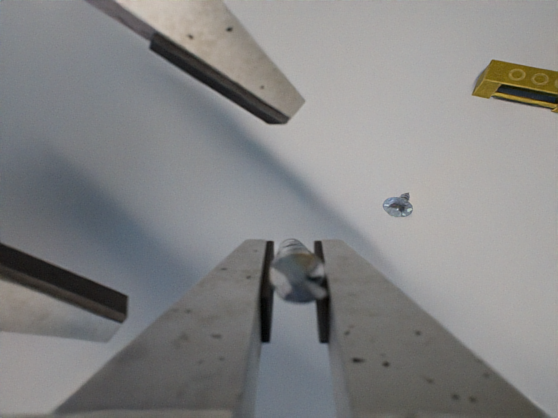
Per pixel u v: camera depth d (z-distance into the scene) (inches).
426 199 13.63
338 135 14.27
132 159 14.48
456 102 14.29
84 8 15.82
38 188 14.42
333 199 13.80
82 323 4.28
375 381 3.09
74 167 14.52
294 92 4.33
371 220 13.58
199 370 3.21
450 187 13.68
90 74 15.25
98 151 14.60
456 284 13.02
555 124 13.94
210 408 2.87
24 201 14.34
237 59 4.13
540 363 12.46
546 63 14.41
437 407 2.88
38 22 15.78
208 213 13.92
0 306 4.07
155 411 2.67
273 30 15.25
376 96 14.50
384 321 3.77
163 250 13.73
